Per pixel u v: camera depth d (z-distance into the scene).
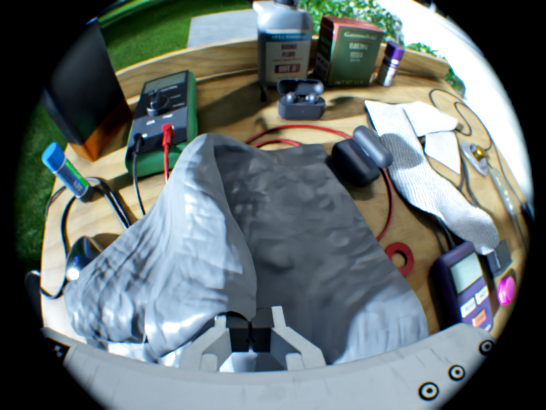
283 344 0.086
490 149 0.318
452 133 0.308
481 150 0.269
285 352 0.086
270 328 0.093
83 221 0.226
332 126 0.299
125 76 0.295
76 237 0.215
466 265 0.187
